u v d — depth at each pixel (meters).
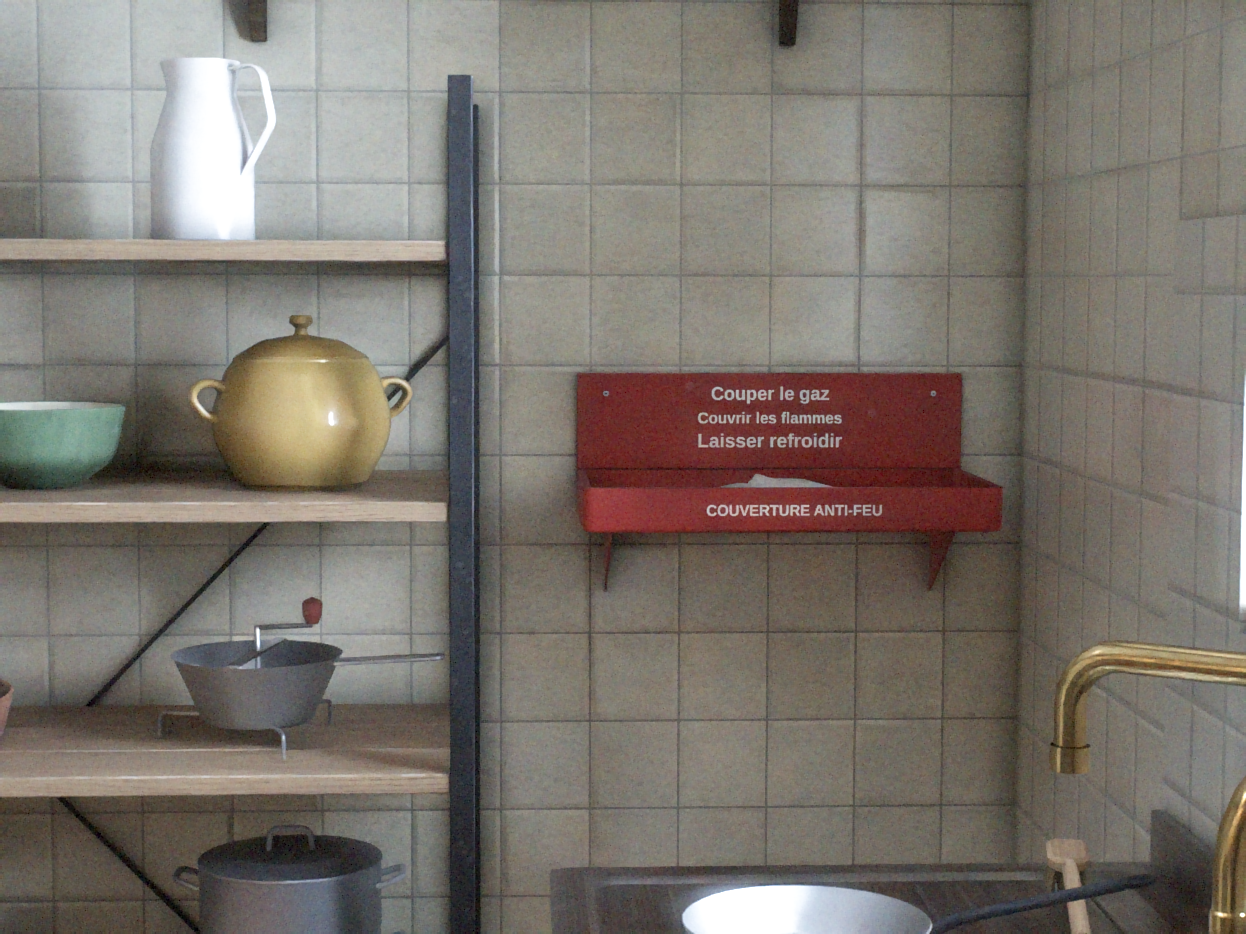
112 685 3.206
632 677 3.243
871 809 3.276
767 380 3.208
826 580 3.246
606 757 3.250
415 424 3.197
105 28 3.131
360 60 3.152
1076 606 2.924
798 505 2.930
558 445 3.210
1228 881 1.509
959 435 3.228
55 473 2.846
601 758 3.250
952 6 3.188
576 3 3.161
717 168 3.190
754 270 3.204
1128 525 2.675
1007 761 3.281
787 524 2.931
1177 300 2.450
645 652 3.241
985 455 3.242
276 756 2.855
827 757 3.267
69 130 3.140
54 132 3.139
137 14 3.132
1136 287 2.640
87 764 2.805
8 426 2.805
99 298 3.161
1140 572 2.624
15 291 3.154
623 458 3.206
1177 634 2.451
